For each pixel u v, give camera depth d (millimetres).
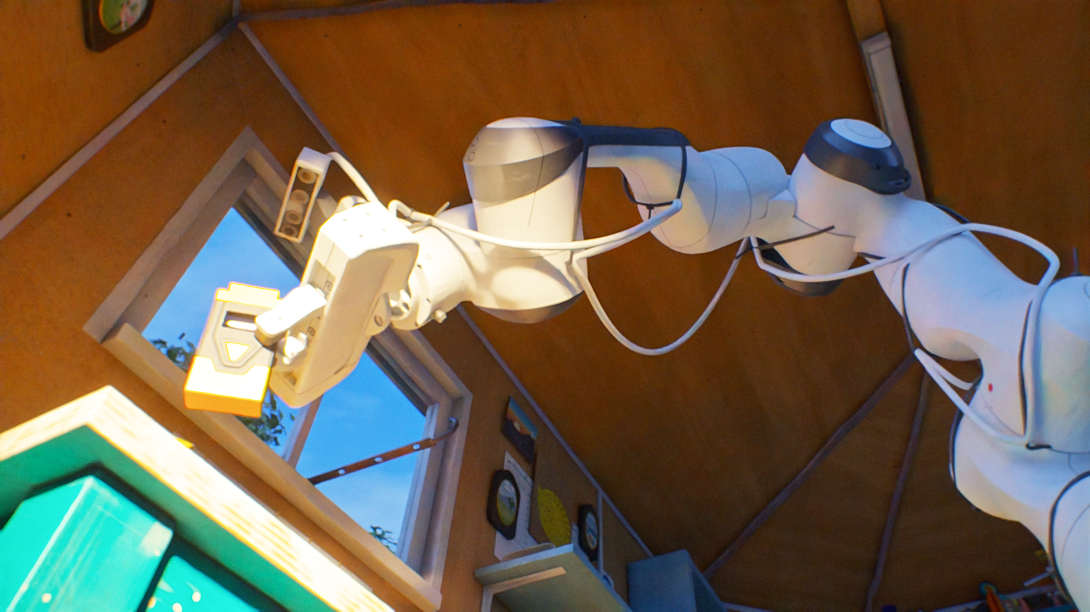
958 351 722
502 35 1571
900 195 813
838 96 1850
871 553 2774
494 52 1585
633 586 2284
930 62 1785
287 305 537
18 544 334
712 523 2610
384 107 1587
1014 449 617
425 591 1300
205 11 1273
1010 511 620
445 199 1732
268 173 1374
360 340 634
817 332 2256
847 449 2559
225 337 524
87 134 992
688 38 1676
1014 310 616
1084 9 1598
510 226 625
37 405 812
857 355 2354
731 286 2080
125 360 930
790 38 1737
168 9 1130
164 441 372
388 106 1588
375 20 1493
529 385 2081
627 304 2021
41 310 854
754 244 884
